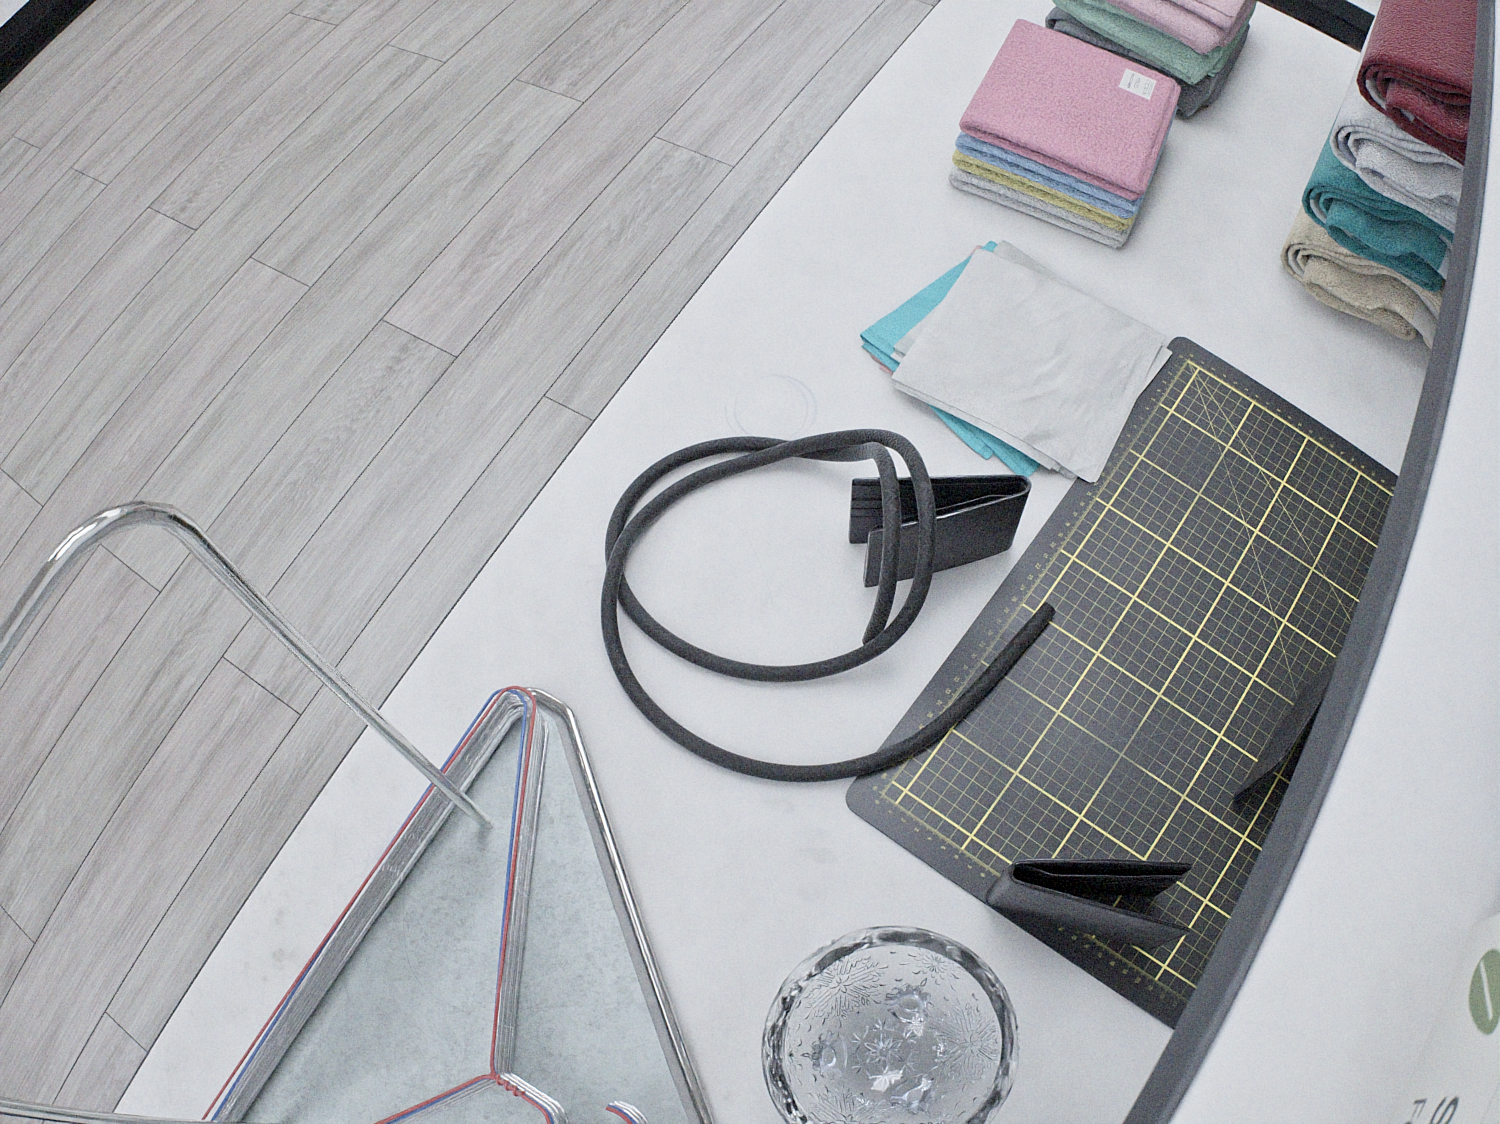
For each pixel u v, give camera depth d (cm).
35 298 210.2
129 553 182.0
